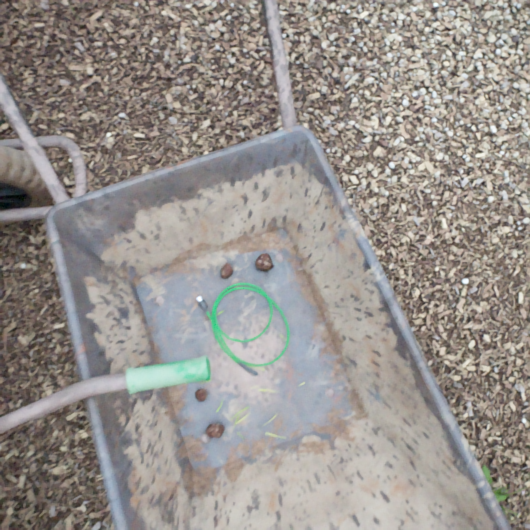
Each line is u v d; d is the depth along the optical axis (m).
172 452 1.003
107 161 1.495
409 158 1.505
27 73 1.520
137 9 1.563
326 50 1.550
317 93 1.523
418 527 0.900
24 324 1.411
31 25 1.552
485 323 1.434
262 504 0.976
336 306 1.051
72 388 0.816
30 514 1.337
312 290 1.105
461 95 1.544
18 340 1.402
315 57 1.557
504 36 1.560
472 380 1.408
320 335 1.094
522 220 1.488
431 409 0.888
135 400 0.955
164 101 1.520
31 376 1.394
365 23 1.576
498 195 1.498
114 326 0.980
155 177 0.950
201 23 1.560
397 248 1.470
